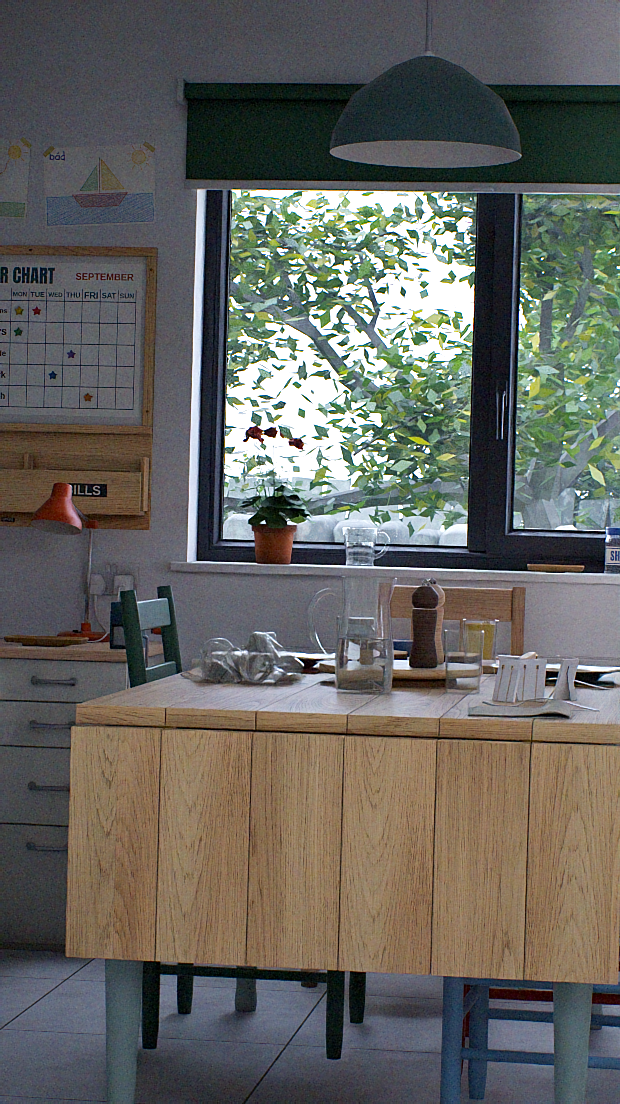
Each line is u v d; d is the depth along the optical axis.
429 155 5.392
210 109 6.866
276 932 4.267
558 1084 4.309
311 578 6.862
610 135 6.729
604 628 6.762
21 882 6.417
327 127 6.825
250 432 6.907
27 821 6.413
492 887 4.219
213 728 4.313
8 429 6.940
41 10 6.943
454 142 5.026
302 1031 5.522
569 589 6.773
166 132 6.902
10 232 6.960
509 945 4.217
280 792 4.264
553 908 4.207
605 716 4.392
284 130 6.840
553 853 4.206
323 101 6.829
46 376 6.935
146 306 6.888
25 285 6.940
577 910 4.202
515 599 6.401
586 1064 4.312
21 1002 5.758
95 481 6.855
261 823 4.268
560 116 6.745
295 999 5.884
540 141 6.752
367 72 6.830
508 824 4.215
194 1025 5.554
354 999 5.622
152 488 6.916
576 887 4.202
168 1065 5.146
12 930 6.421
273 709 4.342
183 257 6.899
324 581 6.857
